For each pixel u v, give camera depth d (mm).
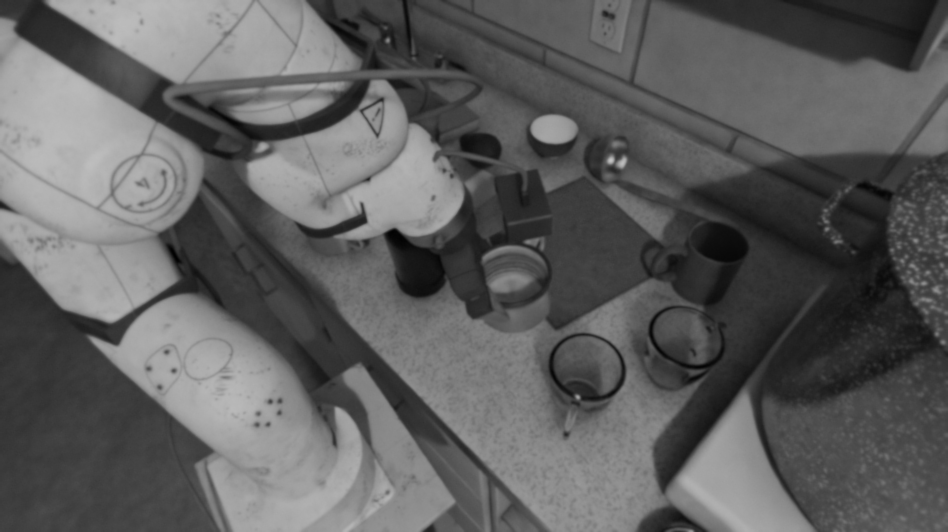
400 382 700
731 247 734
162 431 1574
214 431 349
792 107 725
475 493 847
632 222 858
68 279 344
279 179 339
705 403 655
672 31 790
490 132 1031
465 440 632
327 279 800
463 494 949
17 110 196
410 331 735
